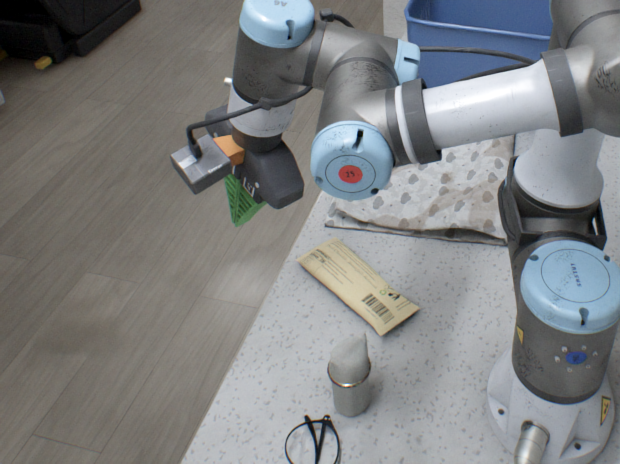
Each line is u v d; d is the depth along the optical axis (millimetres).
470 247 893
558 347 586
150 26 3206
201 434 681
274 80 608
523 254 652
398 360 753
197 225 2149
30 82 2801
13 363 1740
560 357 592
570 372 601
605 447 676
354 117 514
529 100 502
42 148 2452
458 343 772
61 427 1604
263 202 727
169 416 1630
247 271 1999
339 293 810
